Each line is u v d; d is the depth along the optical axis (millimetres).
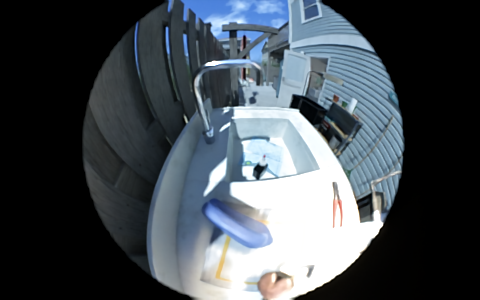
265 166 342
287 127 501
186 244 98
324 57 936
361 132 658
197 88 196
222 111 532
